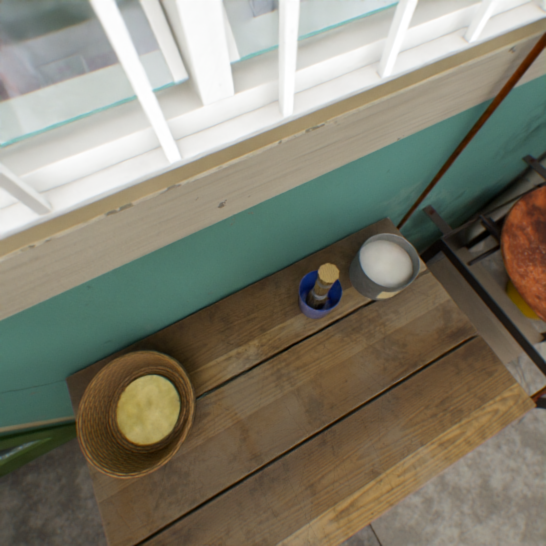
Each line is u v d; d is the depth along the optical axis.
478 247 1.436
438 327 0.605
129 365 0.552
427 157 0.540
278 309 0.621
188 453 0.527
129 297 0.443
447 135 0.502
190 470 0.517
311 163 0.377
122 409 0.543
